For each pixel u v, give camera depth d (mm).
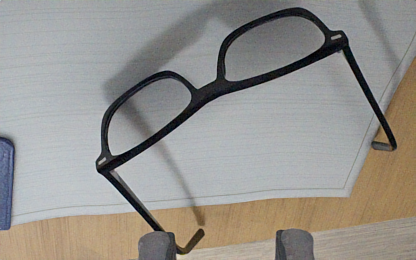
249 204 476
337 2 370
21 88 359
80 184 420
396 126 456
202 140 419
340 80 412
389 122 451
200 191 452
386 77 419
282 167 455
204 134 415
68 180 416
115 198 435
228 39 359
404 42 401
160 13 347
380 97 430
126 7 339
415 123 459
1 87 356
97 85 370
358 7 376
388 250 2323
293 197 480
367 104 432
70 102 374
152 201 447
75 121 384
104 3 335
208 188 451
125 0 336
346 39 334
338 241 2205
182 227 476
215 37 367
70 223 445
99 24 343
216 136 419
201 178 443
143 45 358
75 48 350
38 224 438
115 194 433
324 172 469
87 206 435
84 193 426
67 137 390
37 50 345
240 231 495
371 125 445
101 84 370
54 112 376
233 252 2105
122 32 349
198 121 406
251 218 488
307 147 447
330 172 470
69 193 424
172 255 246
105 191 429
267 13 364
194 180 443
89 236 459
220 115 407
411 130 463
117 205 440
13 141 383
